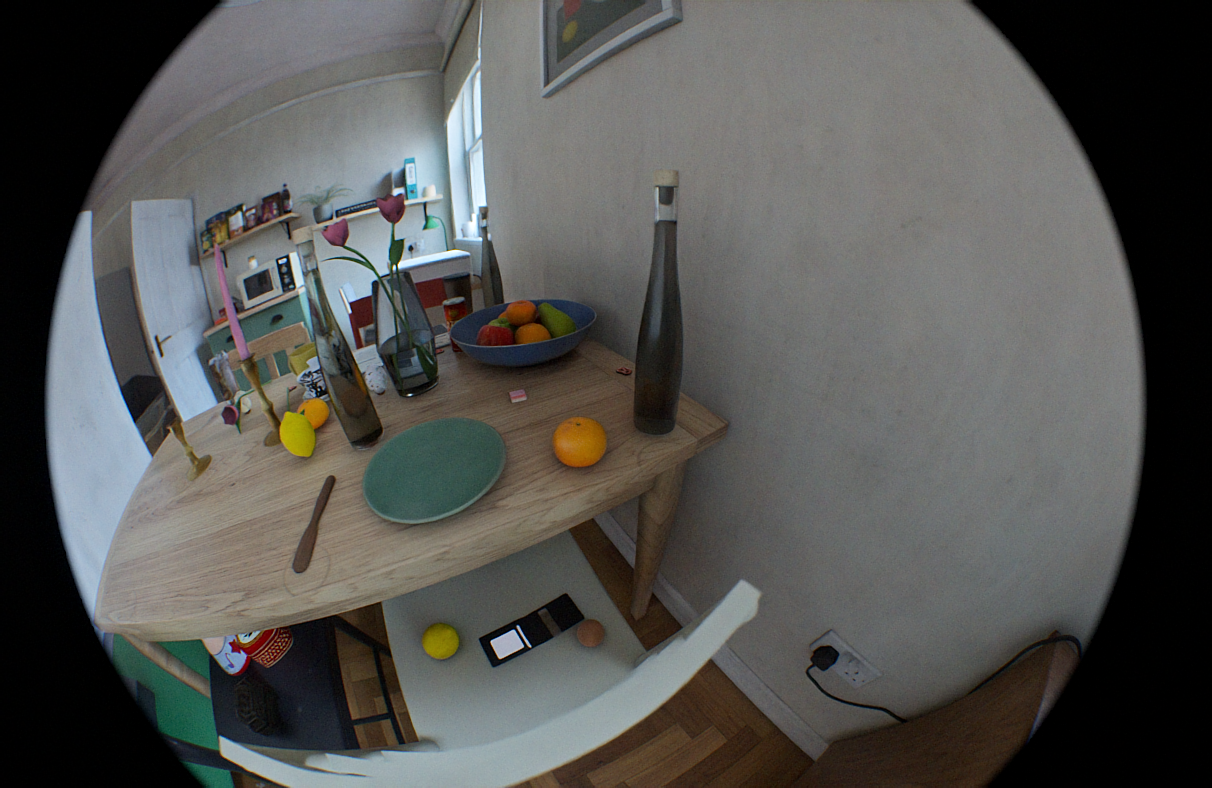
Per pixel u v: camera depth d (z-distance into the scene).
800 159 0.260
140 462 0.271
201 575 0.176
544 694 0.372
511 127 0.852
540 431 0.465
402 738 0.387
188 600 0.135
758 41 0.203
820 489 0.379
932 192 0.153
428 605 0.491
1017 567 0.112
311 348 0.610
